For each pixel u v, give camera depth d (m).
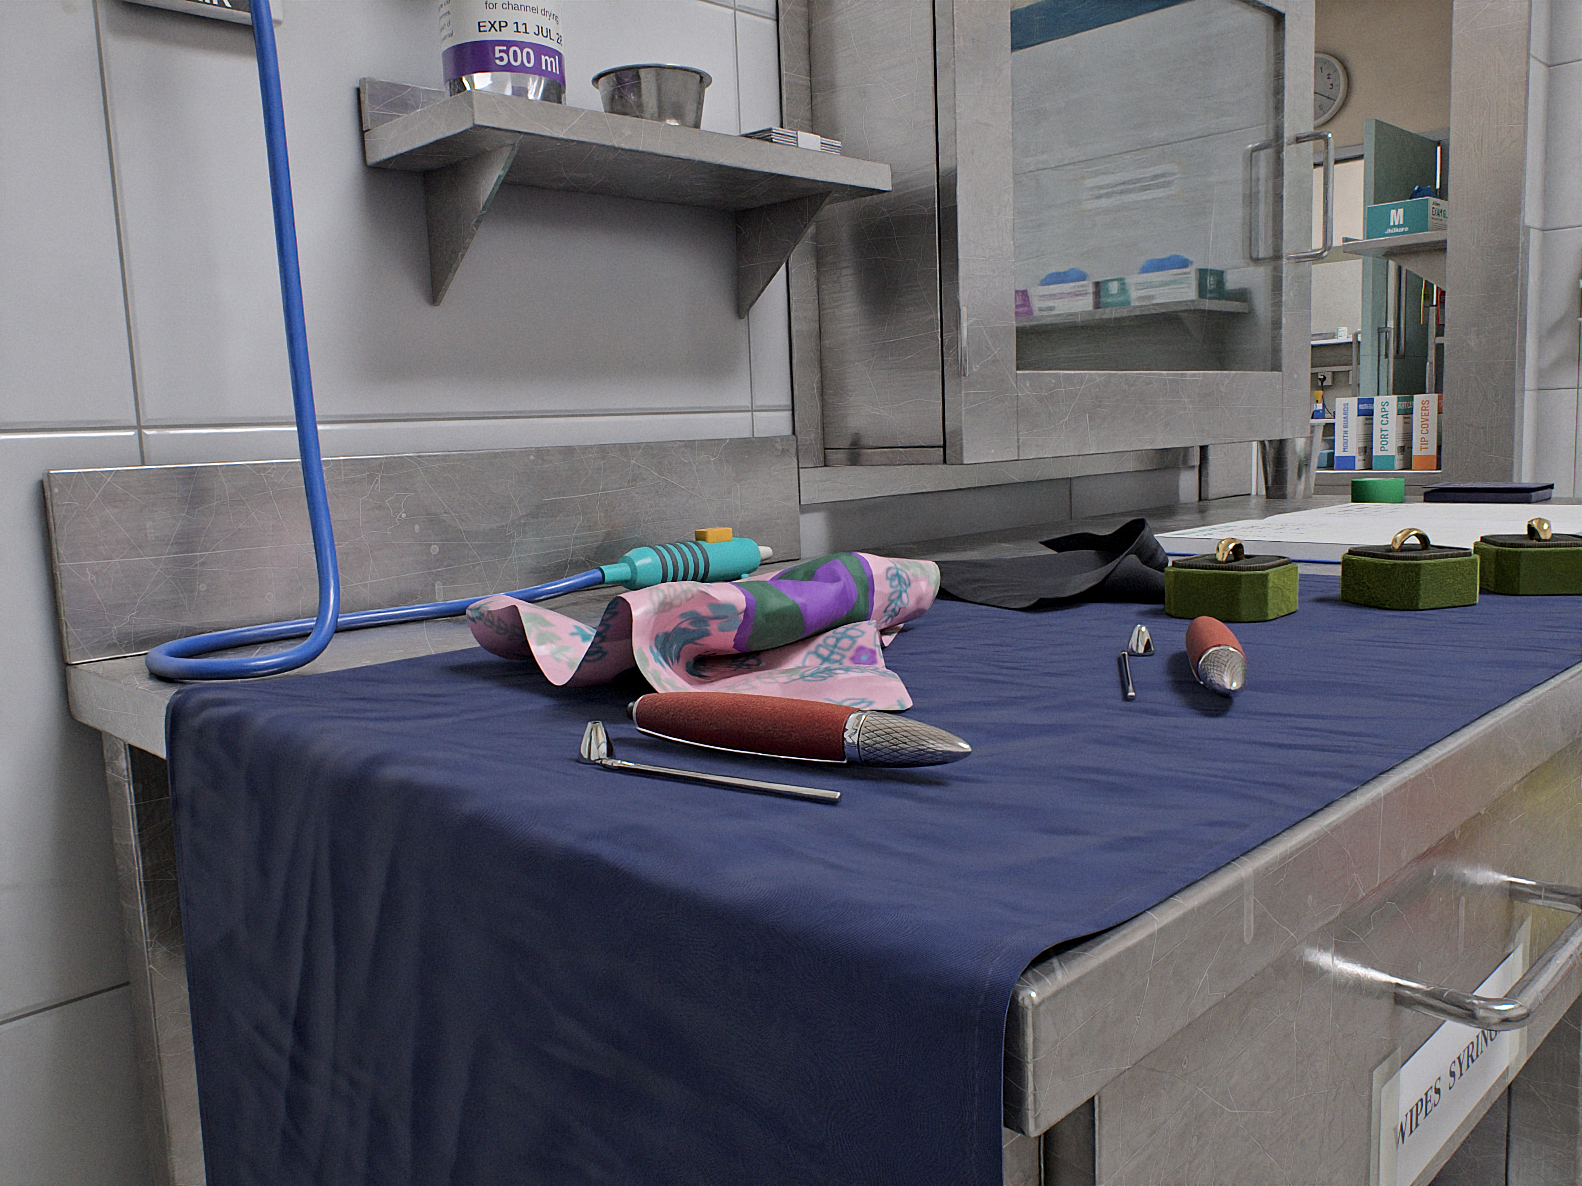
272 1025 0.491
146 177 0.671
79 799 0.667
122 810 0.635
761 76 0.976
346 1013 0.441
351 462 0.747
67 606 0.644
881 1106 0.259
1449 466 2.440
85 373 0.656
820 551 1.055
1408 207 2.549
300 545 0.728
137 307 0.672
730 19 0.950
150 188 0.673
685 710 0.414
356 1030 0.437
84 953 0.673
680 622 0.503
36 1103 0.661
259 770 0.474
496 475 0.816
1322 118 5.757
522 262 0.836
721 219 0.956
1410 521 1.008
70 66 0.643
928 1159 0.252
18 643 0.642
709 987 0.295
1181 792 0.353
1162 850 0.307
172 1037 0.647
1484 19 2.308
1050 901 0.277
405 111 0.760
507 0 0.707
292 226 0.640
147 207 0.672
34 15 0.630
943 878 0.292
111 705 0.605
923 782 0.373
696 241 0.940
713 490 0.949
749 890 0.290
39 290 0.639
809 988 0.271
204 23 0.687
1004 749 0.406
